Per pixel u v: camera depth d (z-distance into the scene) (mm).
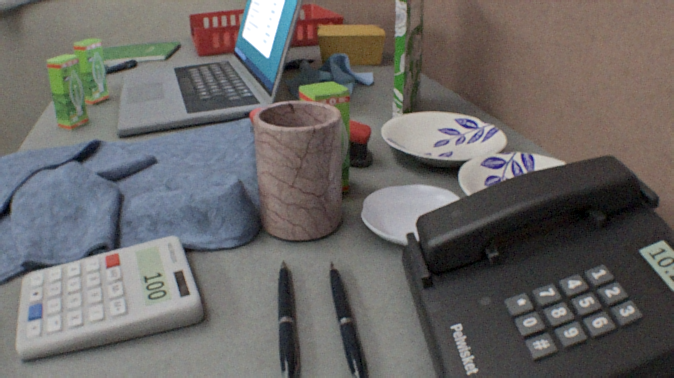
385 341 350
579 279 321
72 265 397
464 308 339
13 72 1639
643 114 475
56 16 1606
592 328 282
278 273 421
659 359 251
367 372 325
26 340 320
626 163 511
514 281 346
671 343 252
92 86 824
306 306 385
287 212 446
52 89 712
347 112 505
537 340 291
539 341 289
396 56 661
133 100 794
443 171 588
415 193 517
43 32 1615
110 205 465
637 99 480
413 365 329
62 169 487
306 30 1167
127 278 384
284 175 430
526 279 343
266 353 340
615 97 513
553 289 322
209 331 359
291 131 411
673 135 438
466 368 294
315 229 456
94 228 446
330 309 381
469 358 300
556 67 605
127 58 1103
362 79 885
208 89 832
